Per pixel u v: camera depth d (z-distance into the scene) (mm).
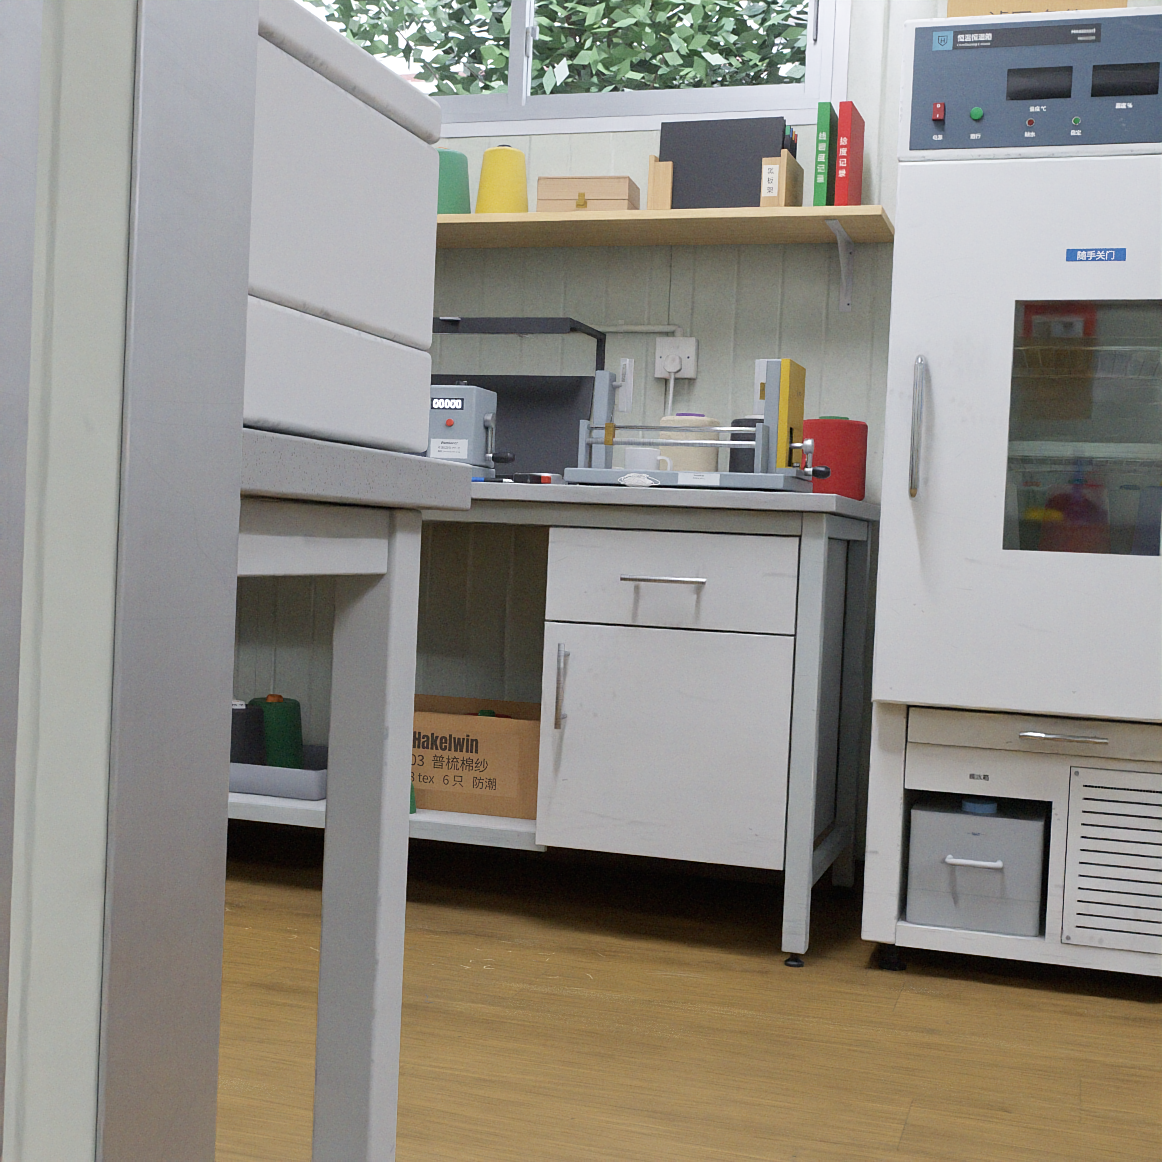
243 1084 1990
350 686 948
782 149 3060
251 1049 2125
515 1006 2373
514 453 3311
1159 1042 2336
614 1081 2062
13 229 406
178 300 480
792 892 2661
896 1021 2383
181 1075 505
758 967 2654
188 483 491
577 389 3304
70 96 430
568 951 2703
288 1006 2322
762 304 3310
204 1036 517
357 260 860
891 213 3227
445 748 3056
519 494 2766
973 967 2716
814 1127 1930
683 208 3143
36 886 433
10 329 406
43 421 428
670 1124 1918
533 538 3469
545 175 3450
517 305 3473
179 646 491
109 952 464
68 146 430
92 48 438
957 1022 2391
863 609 3185
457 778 3050
